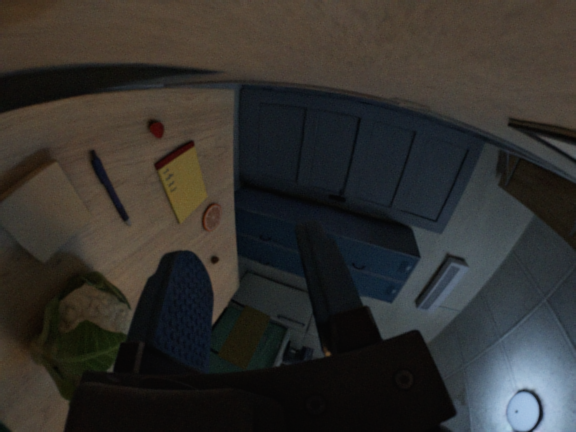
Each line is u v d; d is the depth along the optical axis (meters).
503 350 1.242
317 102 1.439
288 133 1.655
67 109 0.151
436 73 0.161
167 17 0.096
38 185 0.132
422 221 1.646
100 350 0.148
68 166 0.176
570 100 0.063
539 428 0.560
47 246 0.153
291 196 2.075
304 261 0.068
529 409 0.690
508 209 1.400
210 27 0.127
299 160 1.754
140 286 0.346
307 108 1.486
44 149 0.141
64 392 0.112
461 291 1.991
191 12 0.094
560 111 0.086
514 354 1.104
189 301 0.080
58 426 0.151
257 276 2.815
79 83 0.308
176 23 0.110
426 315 2.338
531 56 0.053
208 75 0.525
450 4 0.050
